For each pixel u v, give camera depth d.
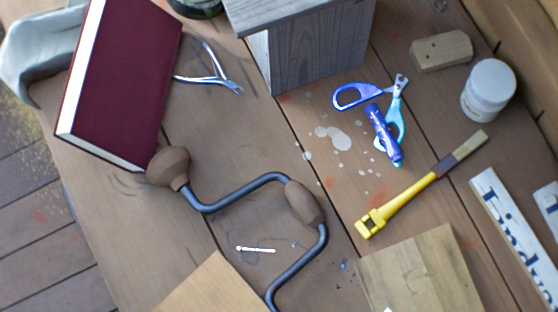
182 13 1.117
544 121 1.059
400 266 0.997
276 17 0.838
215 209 1.008
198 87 1.094
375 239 1.026
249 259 1.021
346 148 1.064
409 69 1.099
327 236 1.008
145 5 1.040
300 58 1.001
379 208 1.032
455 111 1.079
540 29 0.906
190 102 1.088
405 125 1.073
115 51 0.993
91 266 1.910
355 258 1.019
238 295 0.986
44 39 1.105
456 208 1.037
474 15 1.119
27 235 1.928
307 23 0.914
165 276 1.015
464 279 0.990
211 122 1.078
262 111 1.082
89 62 0.957
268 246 1.026
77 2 1.115
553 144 1.062
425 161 1.057
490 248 1.020
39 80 1.100
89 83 0.956
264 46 0.968
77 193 1.050
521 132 1.068
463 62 1.096
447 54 1.080
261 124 1.076
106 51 0.980
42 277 1.896
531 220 1.030
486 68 1.009
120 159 1.012
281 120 1.078
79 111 0.941
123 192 1.050
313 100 1.085
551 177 1.048
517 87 1.095
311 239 1.028
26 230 1.932
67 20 1.086
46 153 1.994
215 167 1.059
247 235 1.030
